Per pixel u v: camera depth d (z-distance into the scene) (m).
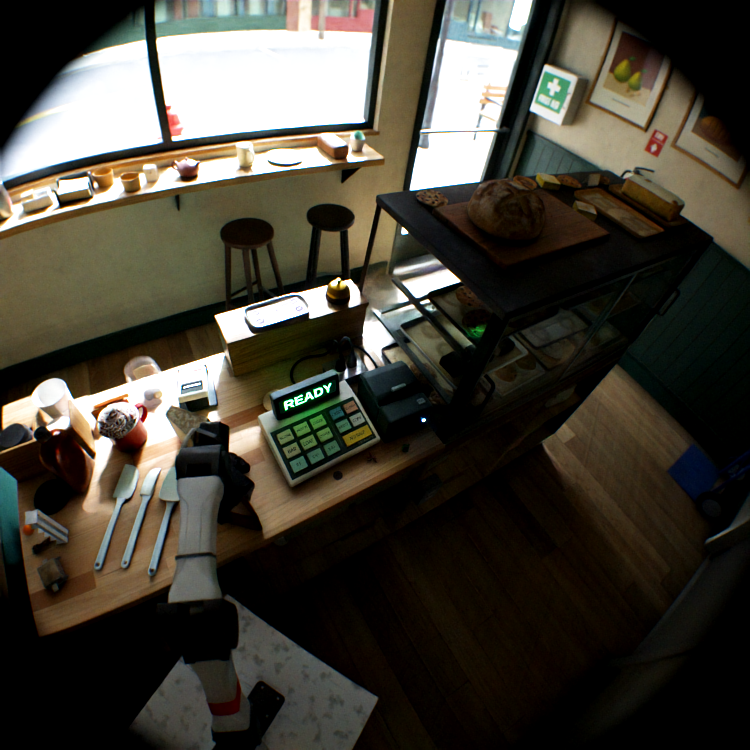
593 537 1.880
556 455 2.181
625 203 1.191
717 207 1.852
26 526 0.746
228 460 0.643
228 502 0.743
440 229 0.885
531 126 2.708
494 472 2.065
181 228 1.984
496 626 1.573
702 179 1.868
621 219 1.082
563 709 1.349
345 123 2.076
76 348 2.104
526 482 2.047
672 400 2.456
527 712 1.359
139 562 0.778
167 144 1.688
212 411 1.046
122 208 1.743
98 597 0.717
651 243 1.019
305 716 0.700
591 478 2.107
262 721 0.677
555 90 2.320
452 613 1.593
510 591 1.675
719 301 2.019
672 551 1.860
